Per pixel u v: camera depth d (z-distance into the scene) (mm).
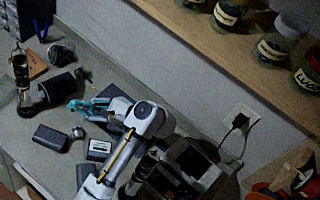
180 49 965
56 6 1253
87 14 1156
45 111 1131
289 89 610
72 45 1282
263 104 887
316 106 600
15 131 1081
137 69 1159
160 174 1028
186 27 649
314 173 813
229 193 1251
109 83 1222
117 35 1118
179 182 1023
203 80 980
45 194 1426
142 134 788
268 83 610
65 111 1141
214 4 692
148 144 1111
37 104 1139
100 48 1230
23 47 1246
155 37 1003
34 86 1172
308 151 845
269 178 1025
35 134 1044
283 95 601
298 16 566
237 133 1014
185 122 1140
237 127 943
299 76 586
